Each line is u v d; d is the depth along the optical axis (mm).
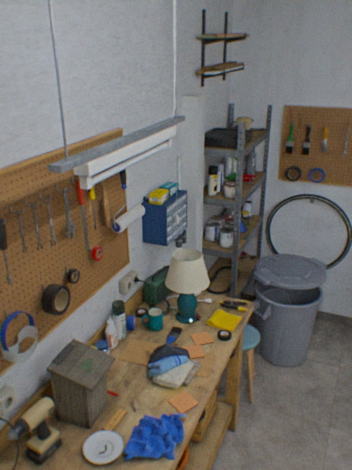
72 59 1752
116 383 2026
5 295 1579
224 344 2273
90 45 1843
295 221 3811
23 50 1512
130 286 2425
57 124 1728
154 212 2466
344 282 3842
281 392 3234
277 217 3860
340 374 3402
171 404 1905
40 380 1885
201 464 2446
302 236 3836
